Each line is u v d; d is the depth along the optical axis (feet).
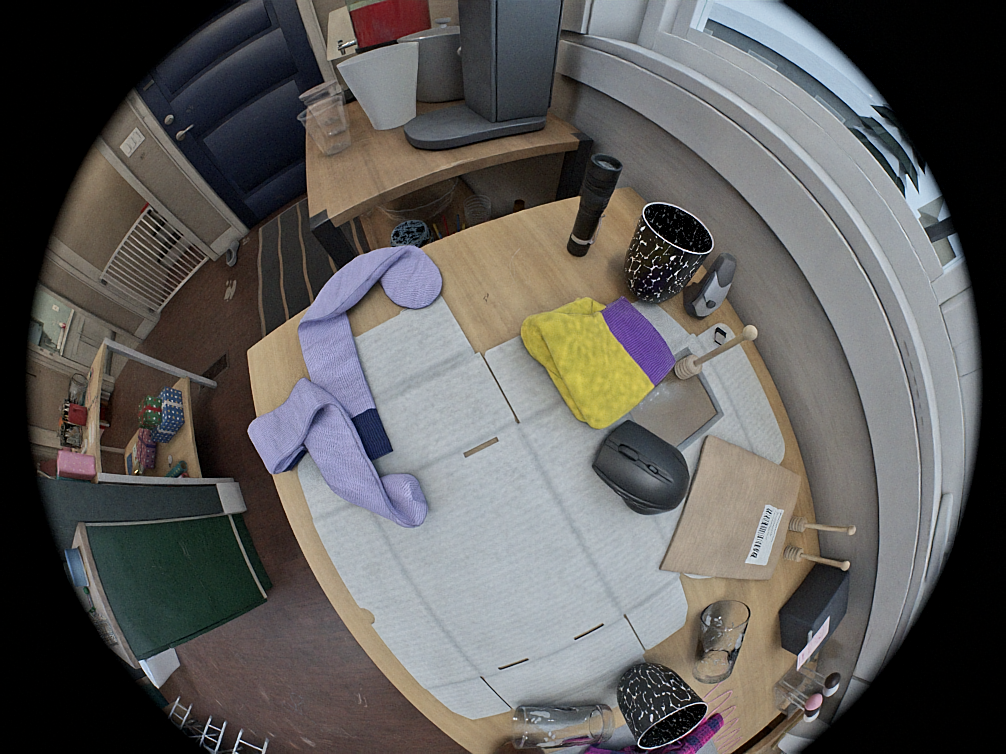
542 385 0.849
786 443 0.810
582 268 0.968
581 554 0.726
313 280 3.792
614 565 0.714
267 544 2.785
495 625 0.663
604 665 0.608
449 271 0.956
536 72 0.720
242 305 3.731
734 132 0.466
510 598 0.689
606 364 0.761
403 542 0.727
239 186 3.158
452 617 0.667
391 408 0.826
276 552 2.768
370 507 0.674
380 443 0.774
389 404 0.829
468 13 0.431
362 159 0.991
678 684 0.402
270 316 3.633
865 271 0.312
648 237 0.657
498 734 0.509
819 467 0.696
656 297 0.820
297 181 4.041
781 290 0.686
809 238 0.456
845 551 0.494
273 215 4.324
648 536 0.735
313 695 2.010
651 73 0.528
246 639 2.185
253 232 4.224
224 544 2.195
